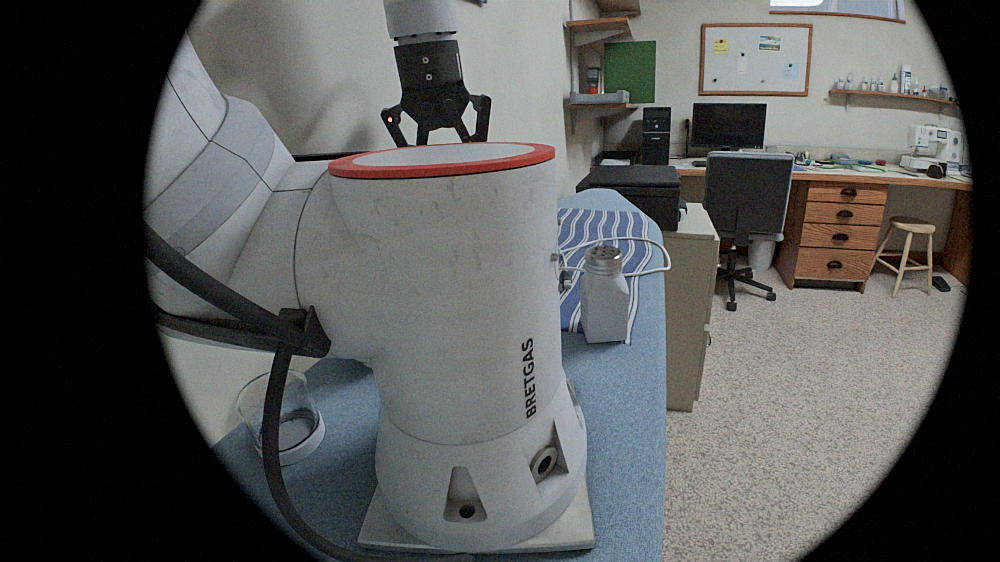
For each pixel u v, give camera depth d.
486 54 0.845
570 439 0.216
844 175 1.903
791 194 2.274
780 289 2.230
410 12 0.359
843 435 1.149
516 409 0.183
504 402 0.177
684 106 2.598
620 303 0.370
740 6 2.311
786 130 2.458
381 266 0.150
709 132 2.433
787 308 2.012
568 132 1.680
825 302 2.041
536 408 0.193
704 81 2.502
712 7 2.361
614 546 0.191
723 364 1.598
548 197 0.177
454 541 0.178
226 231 0.144
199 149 0.134
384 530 0.190
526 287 0.171
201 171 0.133
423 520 0.179
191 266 0.088
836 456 1.071
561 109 1.538
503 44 0.934
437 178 0.138
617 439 0.268
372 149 0.515
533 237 0.169
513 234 0.159
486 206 0.148
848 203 1.975
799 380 1.454
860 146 2.345
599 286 0.365
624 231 0.724
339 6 0.431
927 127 1.899
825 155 2.415
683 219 1.293
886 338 1.648
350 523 0.199
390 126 0.418
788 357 1.605
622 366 0.348
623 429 0.277
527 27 1.096
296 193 0.165
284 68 0.368
